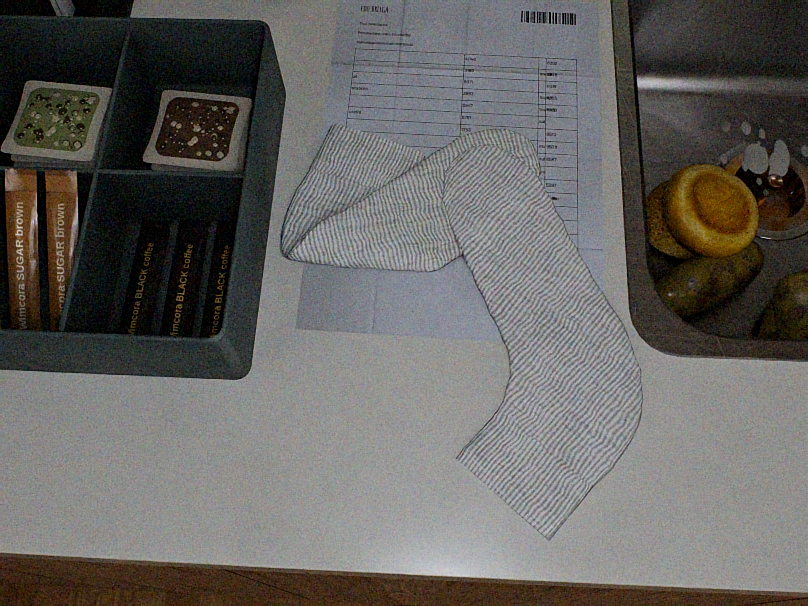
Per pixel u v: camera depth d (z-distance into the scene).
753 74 0.720
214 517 0.410
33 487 0.417
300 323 0.448
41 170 0.426
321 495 0.413
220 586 0.891
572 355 0.434
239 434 0.426
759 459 0.416
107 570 0.726
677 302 0.620
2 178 0.435
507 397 0.428
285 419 0.428
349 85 0.508
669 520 0.406
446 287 0.455
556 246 0.459
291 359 0.441
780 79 0.722
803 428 0.422
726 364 0.436
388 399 0.432
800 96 0.723
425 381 0.435
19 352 0.407
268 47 0.447
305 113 0.501
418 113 0.499
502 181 0.472
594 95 0.502
